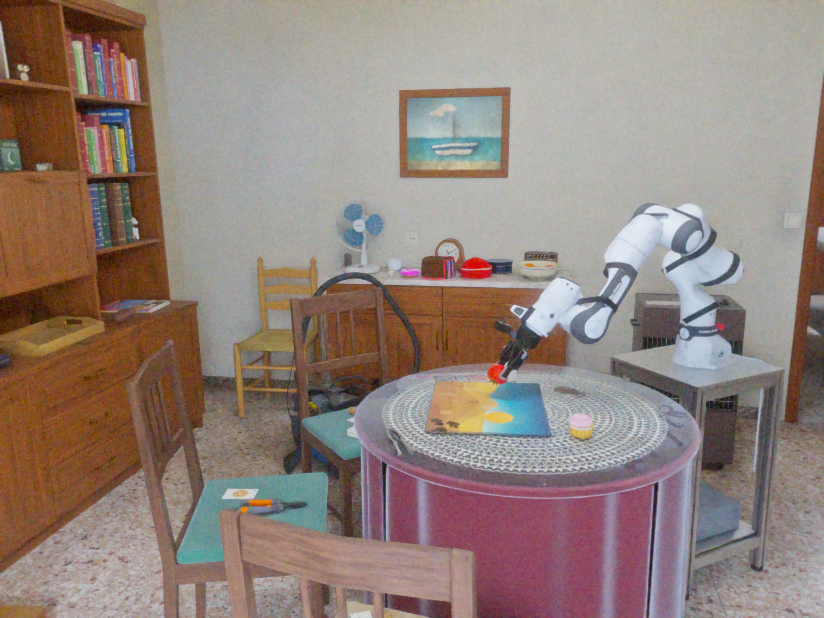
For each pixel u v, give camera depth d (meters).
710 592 2.333
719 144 3.569
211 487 2.117
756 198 3.588
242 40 3.971
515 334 2.003
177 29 4.037
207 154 4.166
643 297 3.289
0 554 2.436
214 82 4.060
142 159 3.535
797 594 2.323
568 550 1.561
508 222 3.877
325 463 3.183
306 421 2.639
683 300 2.321
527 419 1.866
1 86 2.706
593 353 3.937
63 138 2.969
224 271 4.311
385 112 3.888
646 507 1.578
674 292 3.773
